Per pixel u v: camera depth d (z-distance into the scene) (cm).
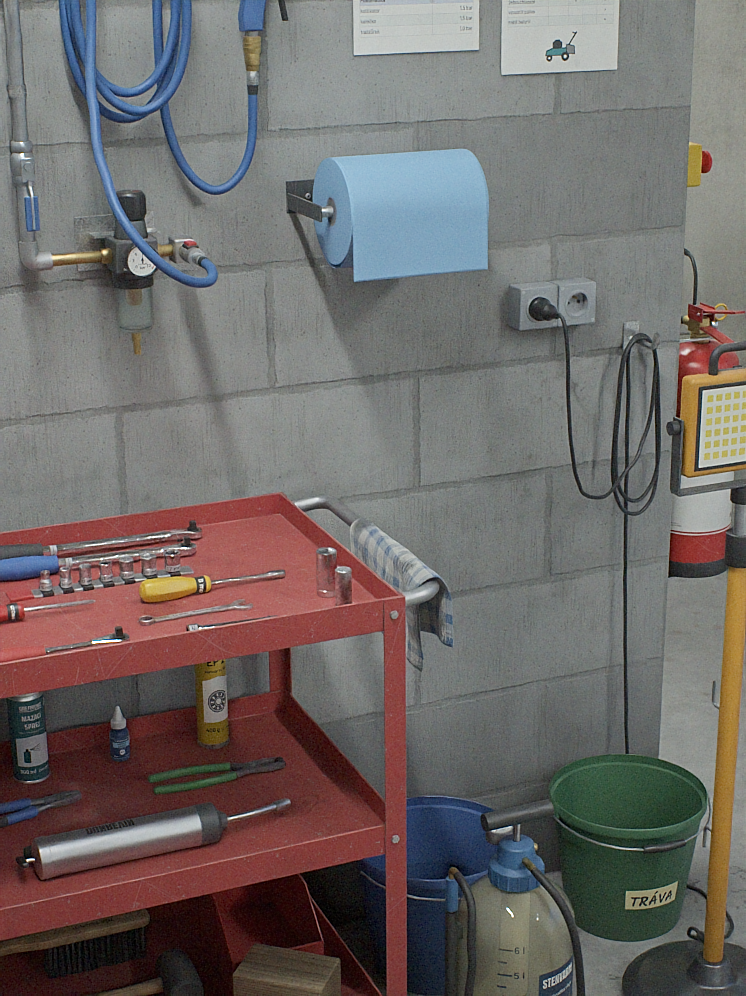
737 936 302.1
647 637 314.7
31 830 246.1
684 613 440.9
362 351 274.7
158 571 247.6
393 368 277.9
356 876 305.2
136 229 246.2
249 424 270.9
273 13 252.7
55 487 261.5
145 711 279.0
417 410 282.3
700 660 413.3
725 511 313.5
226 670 282.5
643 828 316.9
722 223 579.5
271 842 242.4
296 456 275.9
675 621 436.1
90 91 232.1
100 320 256.4
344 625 227.6
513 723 308.6
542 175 278.0
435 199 249.5
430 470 286.4
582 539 302.4
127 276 247.4
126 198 244.4
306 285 267.5
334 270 268.7
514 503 294.7
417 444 284.2
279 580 244.9
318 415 275.2
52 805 251.4
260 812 245.0
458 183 251.1
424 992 286.5
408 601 232.3
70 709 273.6
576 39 272.7
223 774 259.1
